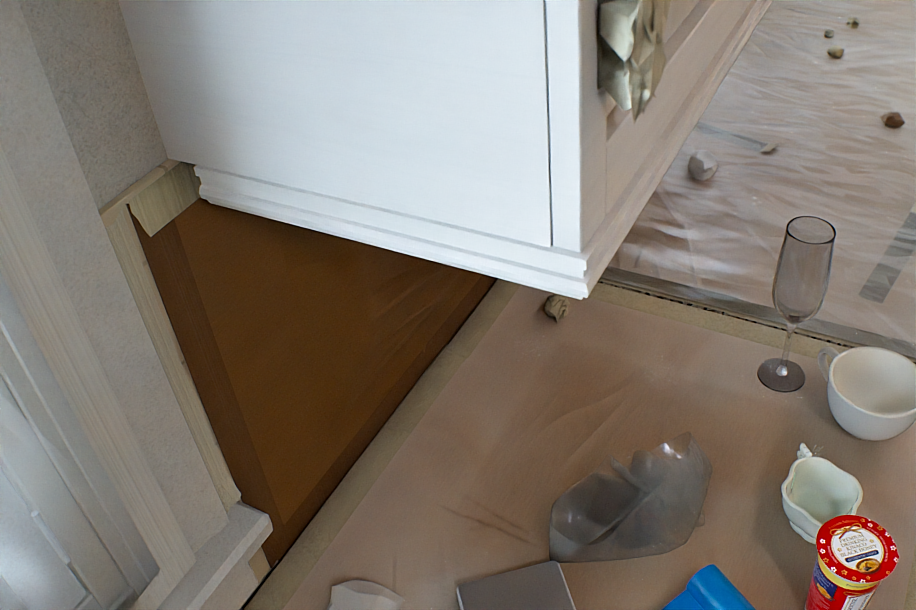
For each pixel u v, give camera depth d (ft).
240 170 1.950
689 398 3.319
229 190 2.011
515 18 1.371
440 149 1.621
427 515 3.006
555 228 1.608
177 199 2.077
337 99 1.670
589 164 1.529
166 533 2.287
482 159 1.586
